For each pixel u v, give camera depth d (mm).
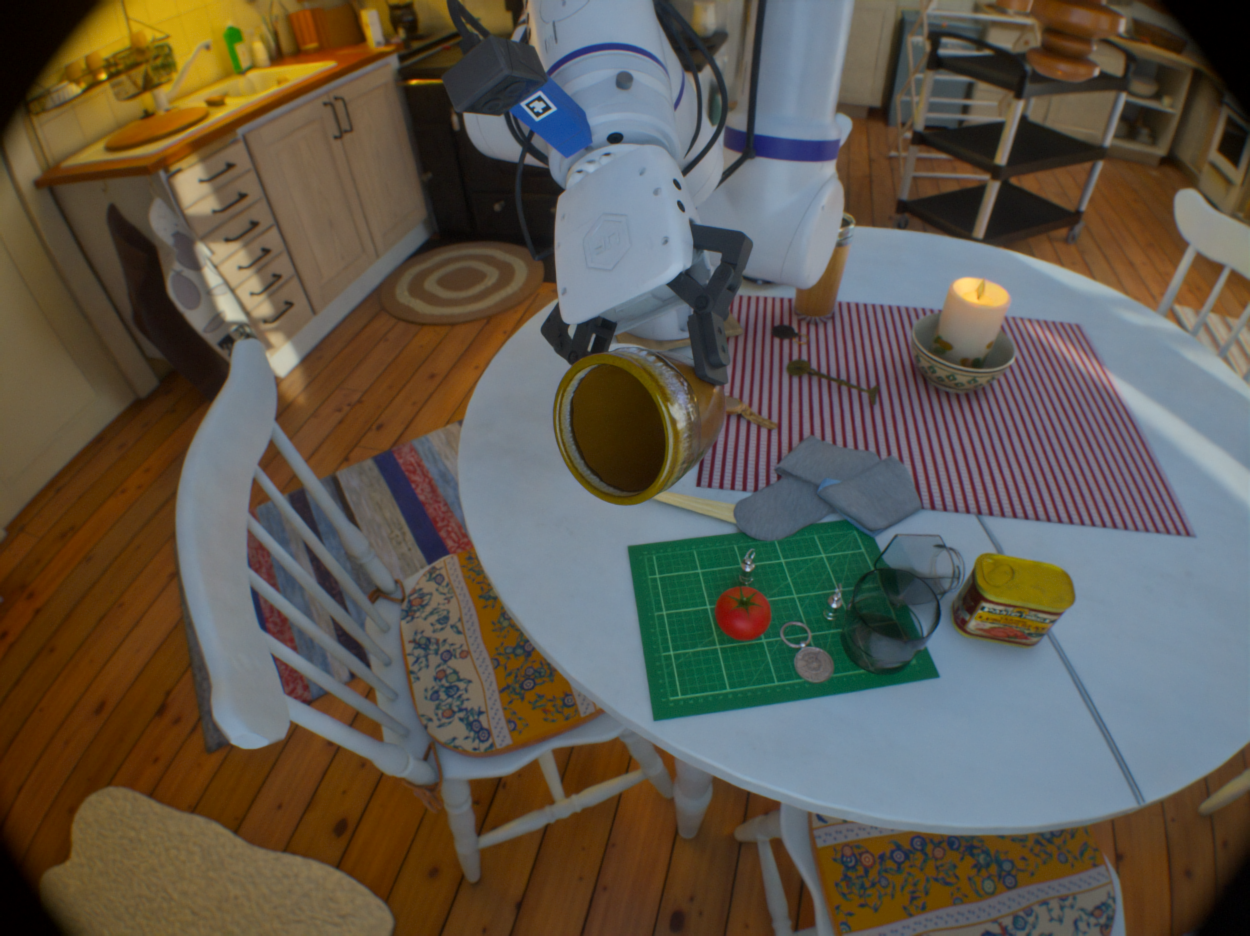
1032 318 1079
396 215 2758
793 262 831
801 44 696
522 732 894
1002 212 2796
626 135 401
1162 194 3387
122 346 2167
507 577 738
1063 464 825
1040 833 758
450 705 928
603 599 712
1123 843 1118
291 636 1545
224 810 1250
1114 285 2601
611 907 1120
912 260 1233
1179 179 3598
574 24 400
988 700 606
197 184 1752
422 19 2952
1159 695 592
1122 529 743
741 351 1030
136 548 1773
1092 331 1048
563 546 767
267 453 2040
